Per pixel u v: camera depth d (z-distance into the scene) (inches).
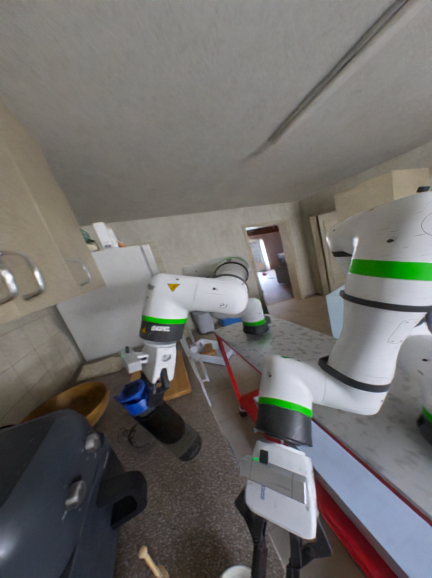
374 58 33.33
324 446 33.94
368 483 27.92
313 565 27.59
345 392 14.35
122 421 25.27
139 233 109.58
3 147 22.36
